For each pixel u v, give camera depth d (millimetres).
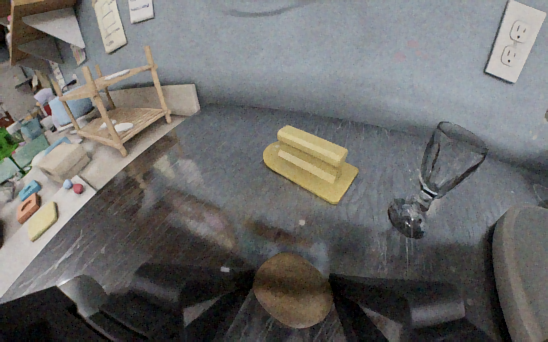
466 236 121
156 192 197
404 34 201
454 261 107
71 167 290
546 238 59
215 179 209
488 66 153
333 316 99
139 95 490
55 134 543
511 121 171
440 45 182
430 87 227
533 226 76
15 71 991
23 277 95
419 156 221
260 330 96
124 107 511
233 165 227
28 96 1222
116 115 465
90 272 118
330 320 97
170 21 323
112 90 564
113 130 301
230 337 93
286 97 355
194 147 264
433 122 257
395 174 197
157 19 327
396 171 201
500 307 64
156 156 253
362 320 63
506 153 201
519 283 57
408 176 193
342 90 302
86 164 331
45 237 169
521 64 118
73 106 452
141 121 398
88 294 80
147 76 454
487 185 162
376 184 188
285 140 206
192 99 423
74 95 276
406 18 185
